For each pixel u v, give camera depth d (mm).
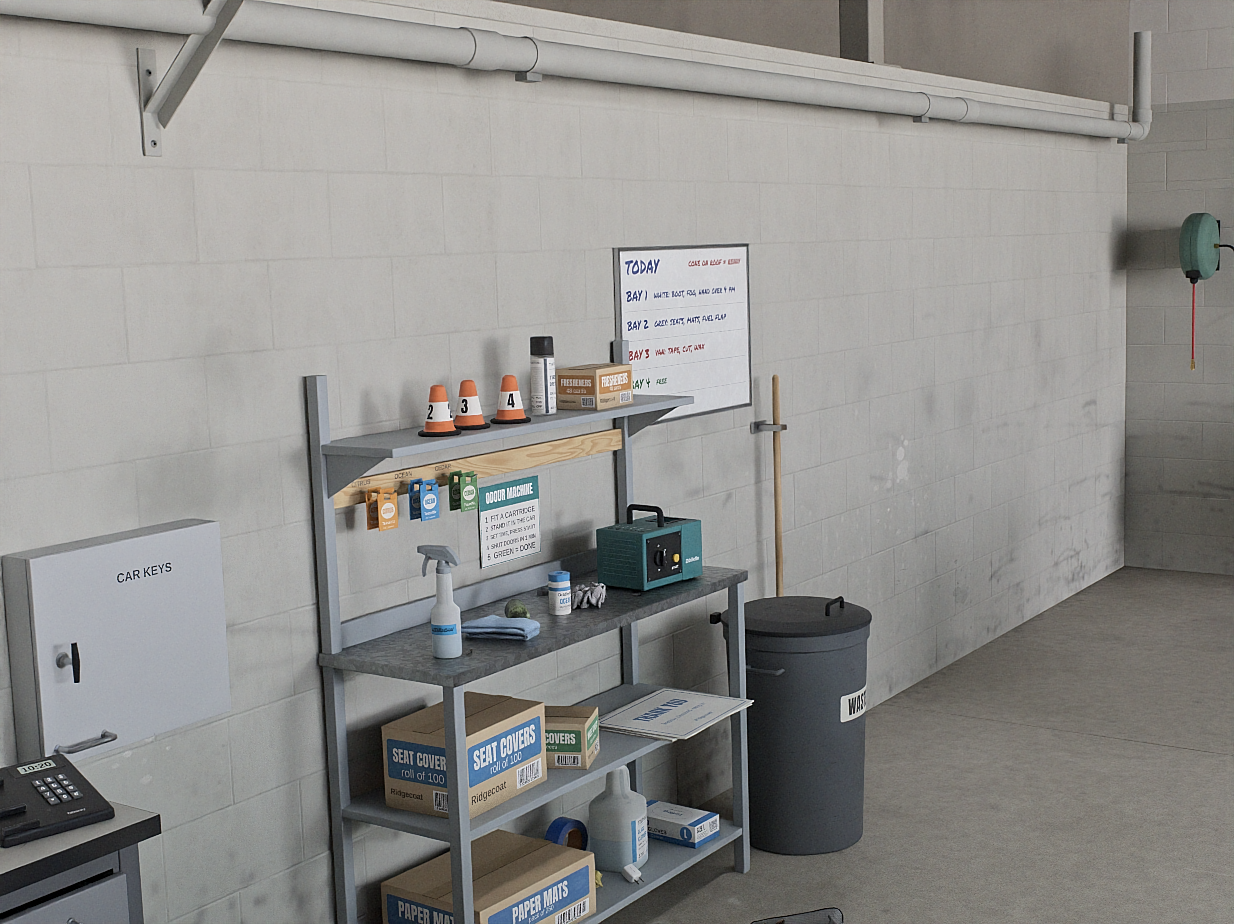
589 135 4661
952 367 6871
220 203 3552
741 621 4667
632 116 4834
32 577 3097
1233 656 6978
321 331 3823
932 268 6656
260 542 3696
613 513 4851
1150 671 6784
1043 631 7522
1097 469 8484
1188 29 8387
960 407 6962
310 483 3817
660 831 4647
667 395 4724
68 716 3179
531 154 4445
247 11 3322
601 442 4722
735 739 4710
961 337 6934
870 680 6359
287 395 3744
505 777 3894
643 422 4773
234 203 3585
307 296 3780
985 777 5526
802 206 5722
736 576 4611
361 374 3940
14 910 2779
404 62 4012
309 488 3815
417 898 3920
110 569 3244
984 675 6804
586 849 4604
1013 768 5610
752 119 5410
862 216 6110
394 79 3986
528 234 4450
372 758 4036
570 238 4610
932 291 6666
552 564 4558
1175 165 8508
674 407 4704
